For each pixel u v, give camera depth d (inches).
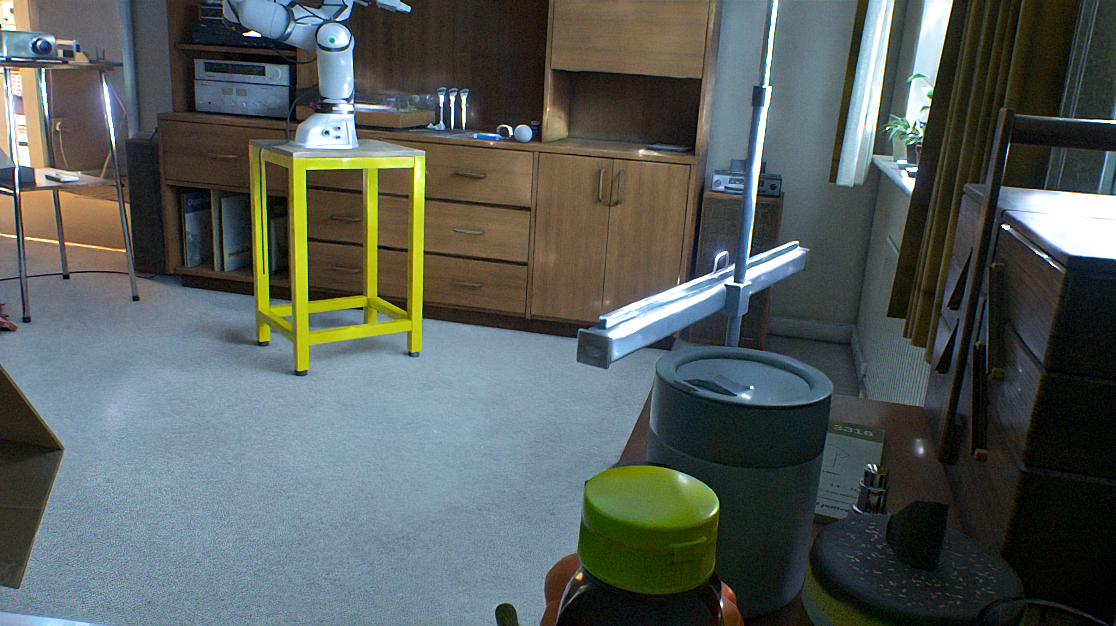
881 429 28.12
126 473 85.48
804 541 17.61
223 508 80.18
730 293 74.49
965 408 23.52
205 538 75.14
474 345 130.50
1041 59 30.73
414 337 122.63
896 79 130.20
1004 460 19.01
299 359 112.88
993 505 19.41
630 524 9.63
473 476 89.41
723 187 131.80
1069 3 29.86
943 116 44.95
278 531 76.95
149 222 155.47
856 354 131.37
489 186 131.74
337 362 119.70
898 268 47.56
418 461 91.95
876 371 94.30
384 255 138.74
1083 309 16.65
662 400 17.31
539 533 79.35
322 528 77.88
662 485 10.52
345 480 86.87
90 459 87.85
